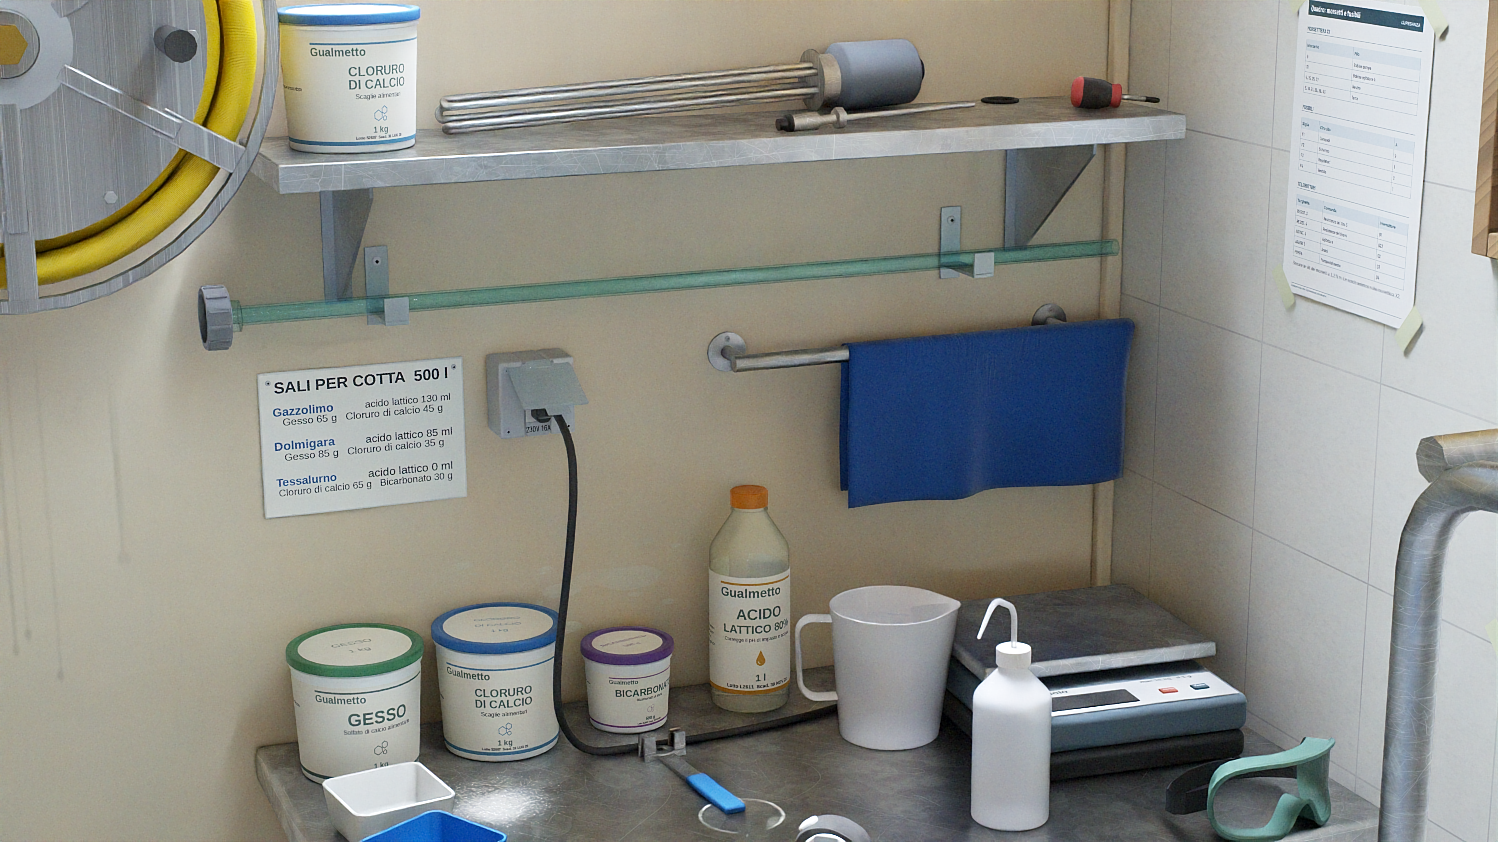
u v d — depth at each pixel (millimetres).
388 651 2351
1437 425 2189
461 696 2392
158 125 2095
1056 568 2771
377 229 2380
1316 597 2396
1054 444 2642
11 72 2030
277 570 2423
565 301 2471
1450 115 2129
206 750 2438
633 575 2572
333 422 2404
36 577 2333
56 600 2346
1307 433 2383
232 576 2407
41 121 2062
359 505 2434
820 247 2565
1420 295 2194
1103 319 2649
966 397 2583
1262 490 2468
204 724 2431
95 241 2122
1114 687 2405
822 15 2505
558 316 2472
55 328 2286
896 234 2595
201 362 2345
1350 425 2314
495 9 2374
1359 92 2248
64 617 2353
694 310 2528
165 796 2433
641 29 2435
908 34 2546
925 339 2558
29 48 2031
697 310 2529
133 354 2319
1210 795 2206
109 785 2409
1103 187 2678
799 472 2618
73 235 2127
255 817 2475
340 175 2149
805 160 2314
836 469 2634
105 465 2333
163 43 1998
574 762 2403
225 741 2444
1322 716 2406
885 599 2505
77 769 2393
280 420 2383
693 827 2248
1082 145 2484
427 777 2267
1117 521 2756
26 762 2372
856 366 2530
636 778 2363
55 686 2365
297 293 2365
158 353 2328
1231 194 2470
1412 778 1500
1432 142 2157
